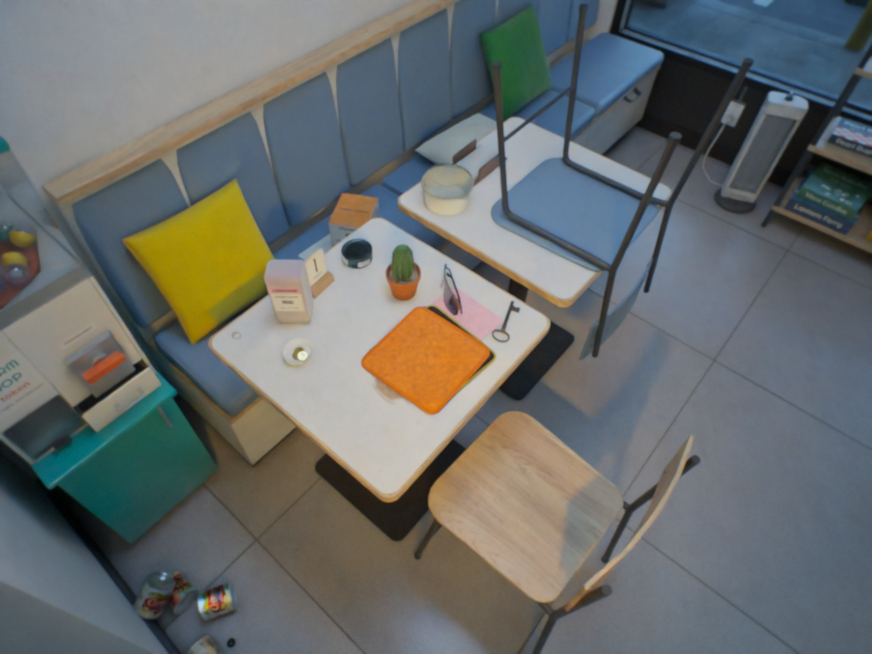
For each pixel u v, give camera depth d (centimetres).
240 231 169.0
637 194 168.7
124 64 139.1
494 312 144.6
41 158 135.8
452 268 153.9
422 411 127.0
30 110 128.8
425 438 122.9
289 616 169.2
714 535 184.2
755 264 258.9
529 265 154.7
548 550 136.9
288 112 176.9
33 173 136.1
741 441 204.7
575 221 163.9
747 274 255.1
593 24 296.7
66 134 137.2
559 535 139.1
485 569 177.5
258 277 176.4
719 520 187.2
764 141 259.5
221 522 186.2
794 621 168.8
